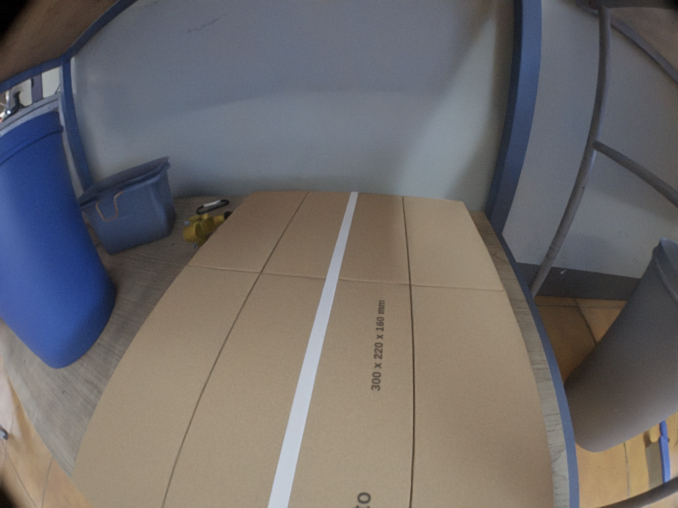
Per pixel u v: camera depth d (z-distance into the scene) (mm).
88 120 456
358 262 291
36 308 136
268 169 540
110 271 347
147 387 160
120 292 308
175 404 154
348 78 398
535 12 199
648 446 194
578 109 324
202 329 214
